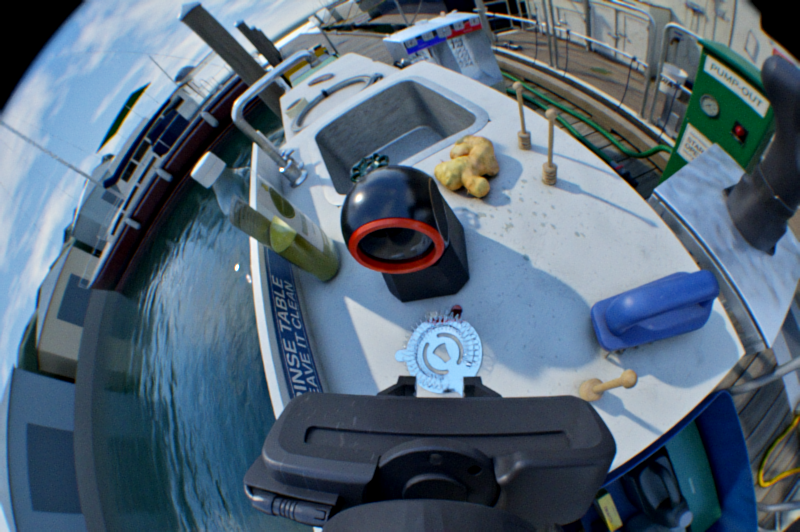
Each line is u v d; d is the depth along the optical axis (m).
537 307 0.271
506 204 0.310
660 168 0.942
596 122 1.177
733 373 0.680
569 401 0.154
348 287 0.362
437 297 0.313
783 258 0.185
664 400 0.200
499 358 0.273
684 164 0.608
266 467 0.119
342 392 0.328
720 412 0.384
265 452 0.121
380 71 0.704
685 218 0.312
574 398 0.156
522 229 0.295
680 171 0.323
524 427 0.137
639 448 0.200
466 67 1.029
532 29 1.706
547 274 0.274
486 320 0.287
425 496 0.116
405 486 0.116
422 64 0.488
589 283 0.255
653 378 0.209
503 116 0.349
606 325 0.209
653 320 0.192
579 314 0.253
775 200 0.127
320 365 0.345
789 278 0.175
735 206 0.242
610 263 0.250
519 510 0.108
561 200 0.285
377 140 0.624
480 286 0.298
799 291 0.446
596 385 0.204
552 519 0.111
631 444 0.204
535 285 0.276
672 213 0.337
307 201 0.453
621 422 0.214
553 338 0.258
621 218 0.253
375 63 0.754
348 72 0.811
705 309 0.169
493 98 0.368
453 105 0.411
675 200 0.324
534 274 0.279
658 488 0.435
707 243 0.288
